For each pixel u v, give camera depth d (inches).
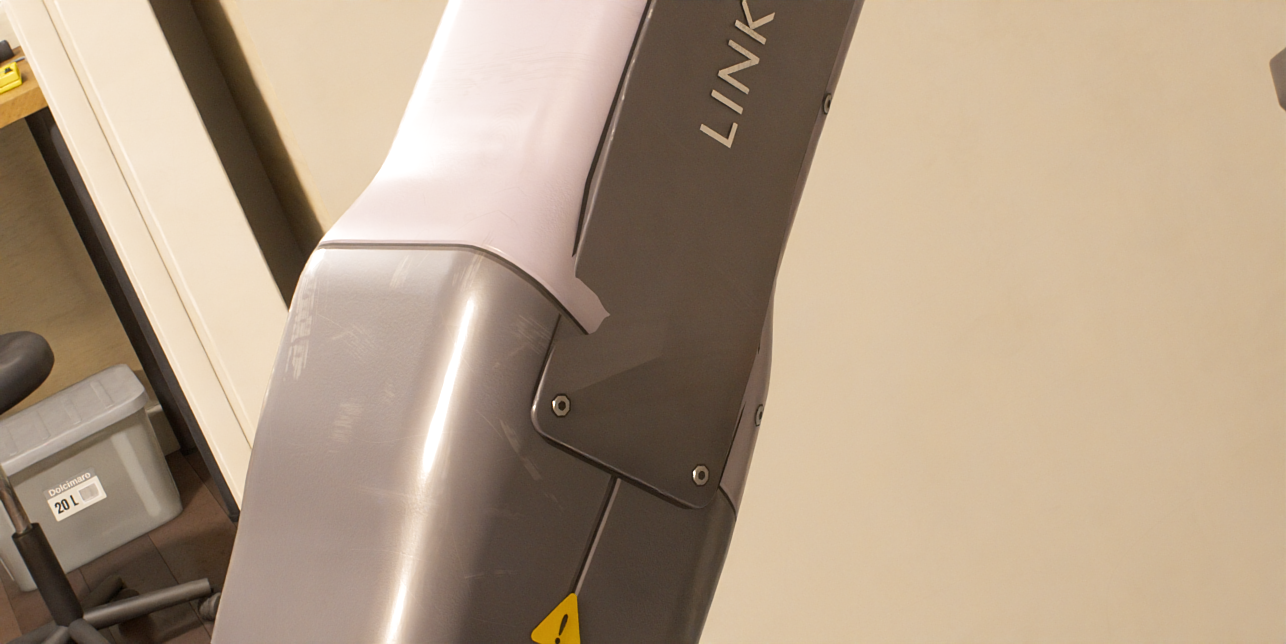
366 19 33.64
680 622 17.38
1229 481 40.38
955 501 38.55
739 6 17.73
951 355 38.00
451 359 16.40
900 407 37.86
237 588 17.67
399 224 17.53
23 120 183.05
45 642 152.57
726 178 17.65
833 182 36.68
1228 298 39.64
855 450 37.73
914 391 37.89
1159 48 38.23
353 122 33.87
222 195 33.42
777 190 17.98
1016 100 37.51
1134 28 38.00
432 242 17.02
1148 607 40.31
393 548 16.30
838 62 18.49
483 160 17.38
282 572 17.26
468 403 16.31
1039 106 37.67
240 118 37.51
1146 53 38.17
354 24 33.60
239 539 17.82
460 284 16.54
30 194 184.37
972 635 39.17
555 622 16.68
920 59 36.78
